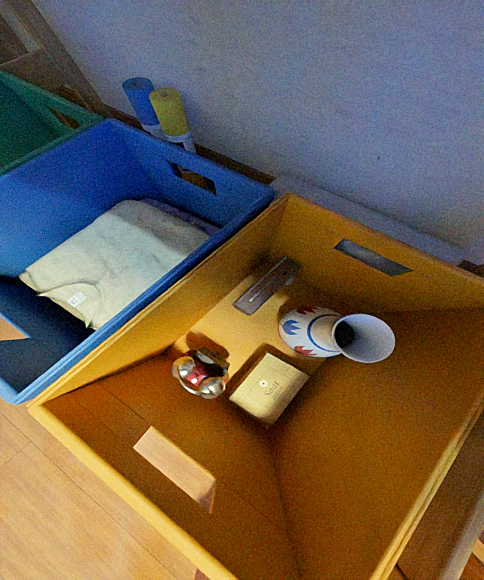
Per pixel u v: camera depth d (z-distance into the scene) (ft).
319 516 0.539
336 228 0.704
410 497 0.430
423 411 0.549
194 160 0.771
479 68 0.593
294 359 1.224
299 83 0.861
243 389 1.026
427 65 0.638
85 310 0.918
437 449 0.460
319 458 0.686
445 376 0.580
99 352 0.524
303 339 0.834
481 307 0.672
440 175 0.886
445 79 0.644
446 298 0.730
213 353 1.127
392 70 0.687
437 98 0.689
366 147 0.944
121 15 1.004
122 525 0.996
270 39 0.784
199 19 0.848
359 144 0.949
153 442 1.110
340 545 0.456
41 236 0.981
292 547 0.523
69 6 1.110
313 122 0.971
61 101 0.888
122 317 0.557
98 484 1.051
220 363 1.012
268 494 0.650
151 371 0.968
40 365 0.634
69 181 0.894
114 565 0.948
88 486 1.048
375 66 0.700
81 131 0.825
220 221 1.198
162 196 1.341
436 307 0.814
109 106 1.723
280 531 0.548
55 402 0.518
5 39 1.318
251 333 1.279
